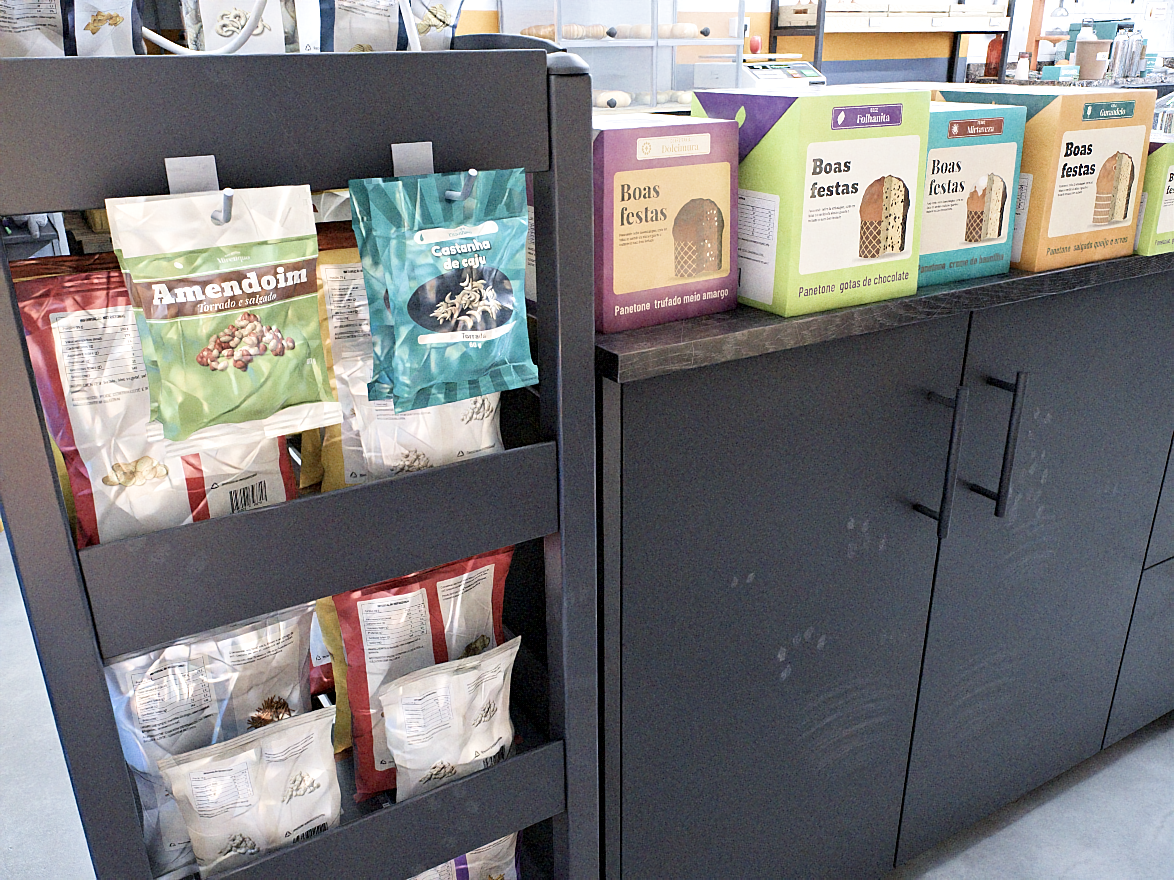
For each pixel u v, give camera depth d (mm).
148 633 669
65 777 1604
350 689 902
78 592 632
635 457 859
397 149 649
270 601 709
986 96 1041
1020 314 1076
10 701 1793
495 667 882
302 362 592
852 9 4119
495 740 901
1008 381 1104
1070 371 1160
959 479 1115
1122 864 1408
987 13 4527
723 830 1097
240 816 780
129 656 772
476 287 634
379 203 597
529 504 800
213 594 685
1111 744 1548
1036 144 1002
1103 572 1357
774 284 878
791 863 1189
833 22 4059
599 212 799
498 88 674
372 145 642
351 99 626
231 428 591
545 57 684
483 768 873
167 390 564
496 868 1031
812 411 955
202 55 575
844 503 1024
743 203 896
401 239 610
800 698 1093
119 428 666
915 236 923
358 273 767
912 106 873
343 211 958
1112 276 1090
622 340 813
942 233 967
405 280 610
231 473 711
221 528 672
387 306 650
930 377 1031
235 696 818
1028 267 1034
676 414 867
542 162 708
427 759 854
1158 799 1527
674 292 857
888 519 1071
